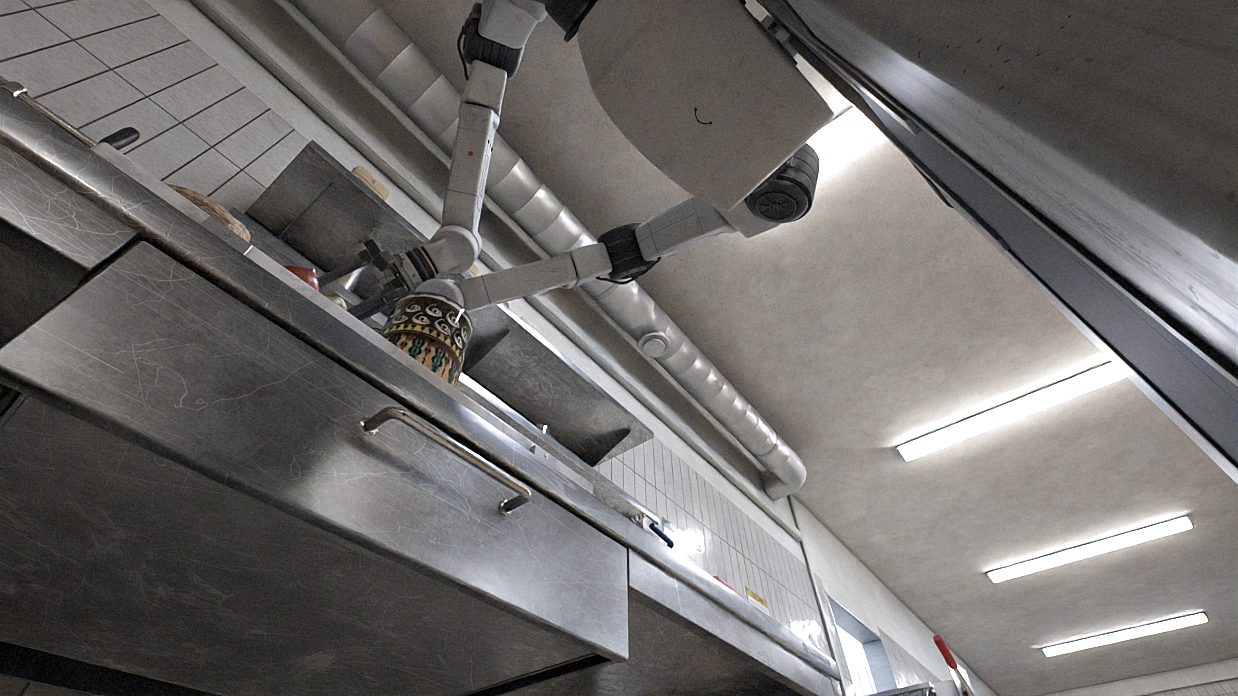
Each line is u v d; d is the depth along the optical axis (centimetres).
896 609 489.9
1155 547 459.3
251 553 49.2
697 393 291.4
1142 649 611.1
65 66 116.9
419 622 59.4
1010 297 284.2
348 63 205.2
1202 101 8.6
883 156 233.7
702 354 286.7
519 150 230.2
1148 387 24.2
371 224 137.1
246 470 40.9
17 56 110.1
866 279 275.7
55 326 35.7
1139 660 633.6
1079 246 14.9
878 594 463.6
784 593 297.2
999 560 471.3
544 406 182.3
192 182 128.0
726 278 274.4
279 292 49.8
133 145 120.6
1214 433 18.5
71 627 59.3
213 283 46.5
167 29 143.8
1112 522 432.2
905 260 268.5
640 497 223.3
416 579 52.9
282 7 189.0
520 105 218.2
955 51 13.9
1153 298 12.7
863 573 457.1
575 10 67.5
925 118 21.6
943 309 289.0
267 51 165.7
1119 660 632.9
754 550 292.8
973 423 342.7
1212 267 8.4
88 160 41.9
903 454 361.2
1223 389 13.2
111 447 39.1
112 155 45.1
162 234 43.7
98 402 35.6
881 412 342.6
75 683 70.4
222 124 143.3
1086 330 28.0
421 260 97.3
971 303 286.5
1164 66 9.4
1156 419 350.0
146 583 52.8
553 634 62.0
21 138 38.9
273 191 131.0
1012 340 304.0
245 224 99.9
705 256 265.7
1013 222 21.8
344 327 53.9
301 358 49.2
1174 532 431.2
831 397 333.0
